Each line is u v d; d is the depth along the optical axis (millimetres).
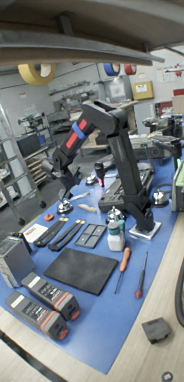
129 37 323
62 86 7396
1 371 339
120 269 542
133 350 344
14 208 2309
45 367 902
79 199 1004
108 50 242
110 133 531
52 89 7881
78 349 370
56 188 3163
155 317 400
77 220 836
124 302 456
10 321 465
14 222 2504
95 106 530
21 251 583
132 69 517
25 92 6997
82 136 607
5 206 3015
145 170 959
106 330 399
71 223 832
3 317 479
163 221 698
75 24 211
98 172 1017
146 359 320
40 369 894
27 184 2962
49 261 654
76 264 600
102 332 397
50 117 7839
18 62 176
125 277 526
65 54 225
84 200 983
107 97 6514
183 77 5195
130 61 389
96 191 1038
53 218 896
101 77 6567
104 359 339
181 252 551
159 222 699
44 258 673
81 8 168
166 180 963
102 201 847
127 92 5952
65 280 551
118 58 343
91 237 712
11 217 2645
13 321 464
